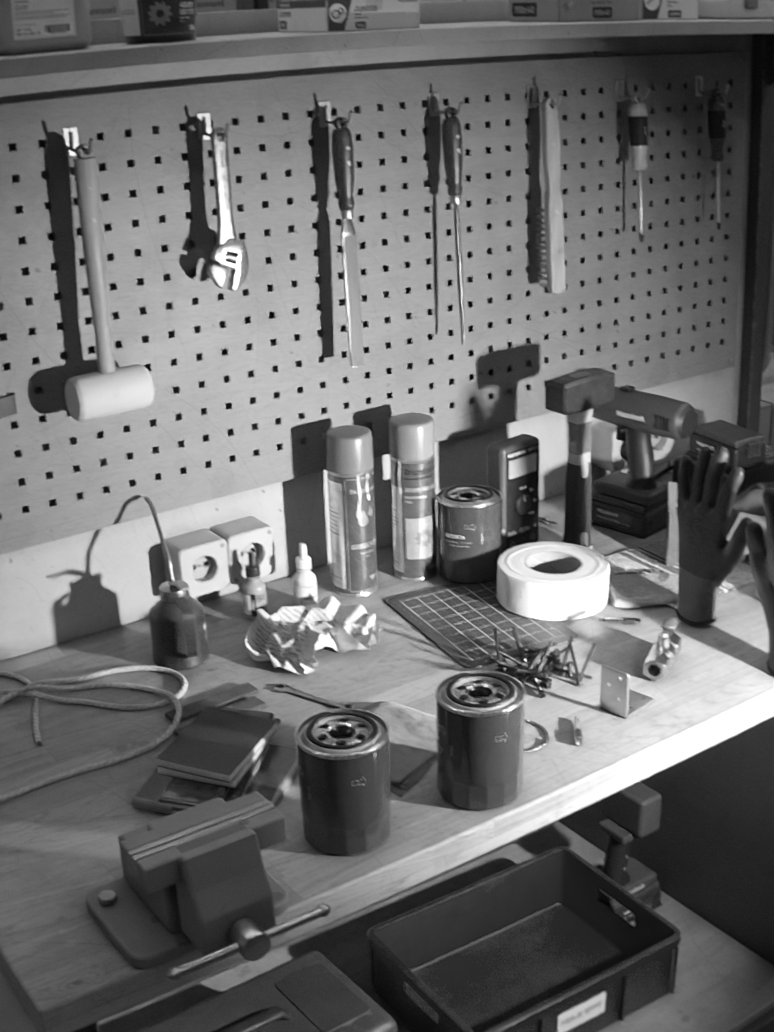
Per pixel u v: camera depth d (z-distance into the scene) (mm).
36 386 1667
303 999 1814
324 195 1820
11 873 1334
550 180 1965
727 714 1583
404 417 1918
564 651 1693
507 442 1996
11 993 2415
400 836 1379
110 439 1747
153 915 1245
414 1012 1970
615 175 2106
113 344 1710
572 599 1815
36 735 1579
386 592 1938
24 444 1680
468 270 1996
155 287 1719
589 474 1995
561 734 1554
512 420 2132
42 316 1644
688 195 2211
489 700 1392
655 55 2081
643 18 1858
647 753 1515
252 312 1811
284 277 1823
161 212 1693
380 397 1973
